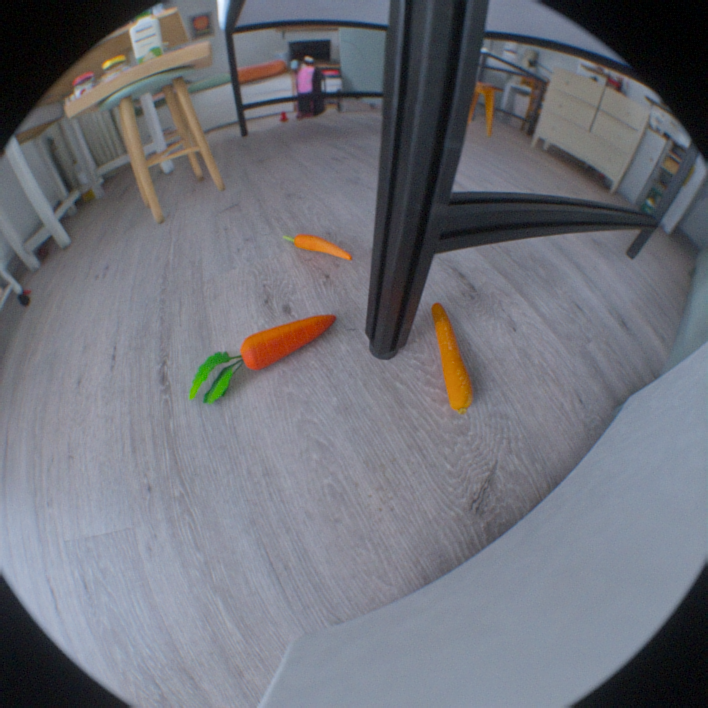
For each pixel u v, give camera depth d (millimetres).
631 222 366
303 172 747
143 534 238
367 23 709
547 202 251
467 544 250
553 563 101
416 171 146
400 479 295
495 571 136
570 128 1109
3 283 357
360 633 129
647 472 97
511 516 263
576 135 1111
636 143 720
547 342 400
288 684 77
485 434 321
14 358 371
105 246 594
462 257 507
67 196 775
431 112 109
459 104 106
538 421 327
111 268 521
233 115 1522
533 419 329
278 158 855
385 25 733
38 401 316
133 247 563
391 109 124
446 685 51
